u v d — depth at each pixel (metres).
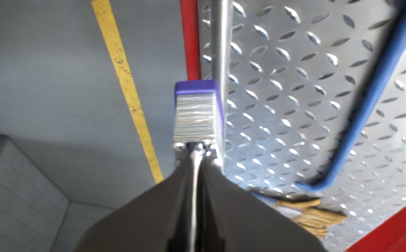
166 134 2.857
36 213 4.253
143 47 2.029
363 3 0.379
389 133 0.565
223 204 0.094
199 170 0.137
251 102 0.566
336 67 0.465
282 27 0.427
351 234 1.000
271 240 0.076
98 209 4.999
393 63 0.415
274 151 0.685
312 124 0.585
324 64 0.465
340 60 0.454
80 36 2.053
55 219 4.729
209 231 0.103
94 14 1.883
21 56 2.332
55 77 2.465
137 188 4.095
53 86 2.570
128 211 0.089
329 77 0.484
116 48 2.079
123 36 1.983
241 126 0.632
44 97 2.730
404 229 1.179
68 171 4.056
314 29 0.420
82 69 2.324
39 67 2.400
